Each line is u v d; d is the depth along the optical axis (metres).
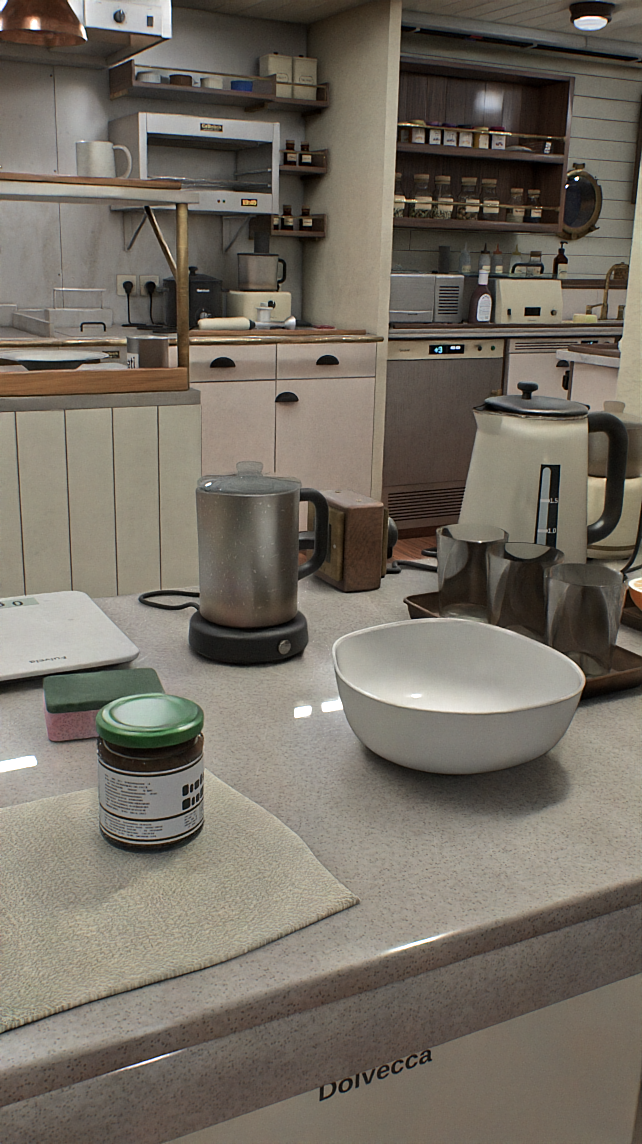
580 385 3.591
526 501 1.198
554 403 1.207
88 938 0.614
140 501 2.353
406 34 4.792
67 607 1.126
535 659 0.908
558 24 4.504
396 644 0.945
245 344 4.429
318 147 4.669
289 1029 0.590
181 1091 0.567
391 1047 0.630
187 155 4.522
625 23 4.451
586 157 5.554
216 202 4.255
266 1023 0.583
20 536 2.253
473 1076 0.781
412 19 4.335
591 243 5.754
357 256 4.472
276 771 0.822
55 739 0.860
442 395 4.678
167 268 4.640
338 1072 0.616
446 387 4.676
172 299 4.387
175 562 2.430
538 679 0.902
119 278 4.549
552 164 5.233
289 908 0.646
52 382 2.202
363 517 1.236
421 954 0.621
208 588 1.026
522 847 0.725
